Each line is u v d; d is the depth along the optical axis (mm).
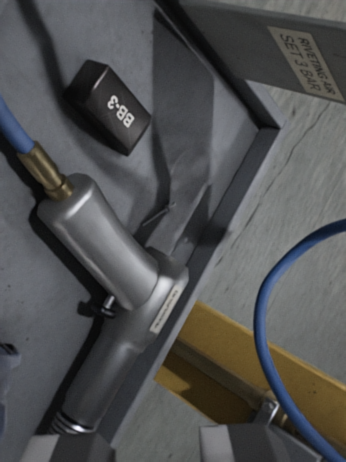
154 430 1738
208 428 62
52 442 60
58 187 353
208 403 706
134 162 427
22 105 338
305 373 658
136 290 424
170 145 449
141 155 429
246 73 421
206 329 740
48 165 341
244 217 1668
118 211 433
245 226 1691
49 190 354
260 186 1670
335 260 2316
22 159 333
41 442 61
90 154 392
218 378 677
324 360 2675
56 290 416
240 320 1891
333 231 486
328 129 1853
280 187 1760
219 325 733
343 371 2965
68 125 369
